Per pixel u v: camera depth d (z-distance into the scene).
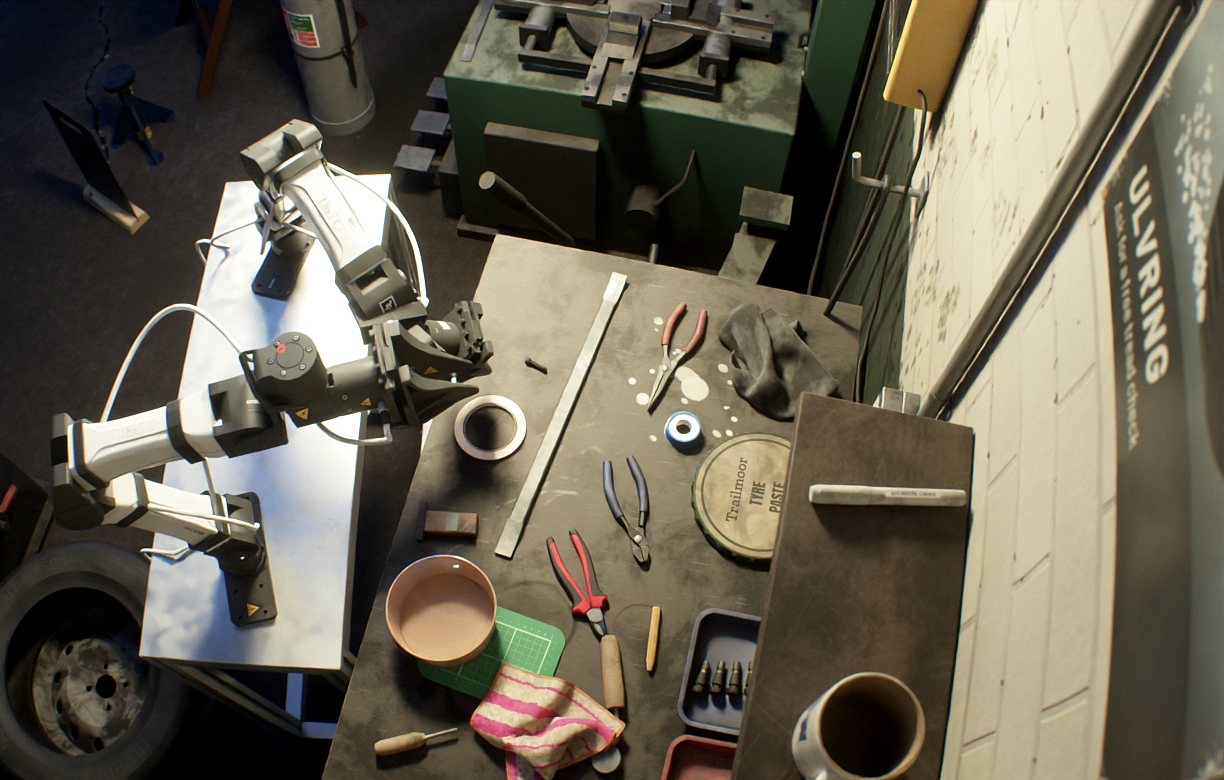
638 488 1.442
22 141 2.979
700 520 1.415
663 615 1.364
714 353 1.562
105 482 1.028
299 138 1.213
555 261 1.641
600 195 2.506
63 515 1.029
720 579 1.390
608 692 1.288
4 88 3.114
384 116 2.991
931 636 0.787
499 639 1.342
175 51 3.163
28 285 2.691
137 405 2.506
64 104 3.056
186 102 3.038
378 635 1.342
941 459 0.864
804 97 2.296
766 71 2.251
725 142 2.232
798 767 0.726
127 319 2.634
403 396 1.065
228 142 2.947
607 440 1.490
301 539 1.404
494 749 1.271
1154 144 0.550
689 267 2.682
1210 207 0.463
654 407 1.517
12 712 1.813
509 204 1.786
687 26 2.200
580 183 2.418
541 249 1.652
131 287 2.686
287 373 0.970
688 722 1.264
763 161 2.258
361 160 2.905
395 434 2.481
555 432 1.484
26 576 1.943
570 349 1.562
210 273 1.623
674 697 1.309
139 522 1.143
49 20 3.289
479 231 2.730
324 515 1.422
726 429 1.501
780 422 1.507
